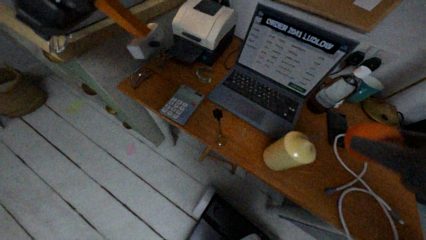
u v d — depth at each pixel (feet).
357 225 1.123
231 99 1.588
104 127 3.754
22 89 3.386
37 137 3.441
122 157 3.418
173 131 3.912
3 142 3.312
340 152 1.447
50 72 4.350
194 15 1.626
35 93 3.668
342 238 1.814
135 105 2.147
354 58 1.753
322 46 1.329
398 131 0.659
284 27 1.395
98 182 3.100
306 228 2.505
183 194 3.159
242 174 3.522
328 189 1.214
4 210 2.696
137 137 3.713
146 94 1.554
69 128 3.638
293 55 1.486
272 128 1.449
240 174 3.517
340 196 1.210
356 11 1.497
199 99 1.545
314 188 1.234
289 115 1.554
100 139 3.581
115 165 3.310
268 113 1.543
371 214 1.176
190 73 1.797
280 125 1.479
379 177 1.353
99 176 3.159
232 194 3.267
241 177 3.483
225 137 1.377
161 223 2.854
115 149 3.496
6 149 3.234
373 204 1.219
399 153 0.500
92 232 2.674
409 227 1.157
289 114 1.568
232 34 2.060
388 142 0.596
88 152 3.391
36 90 3.703
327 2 1.560
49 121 3.674
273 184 1.214
